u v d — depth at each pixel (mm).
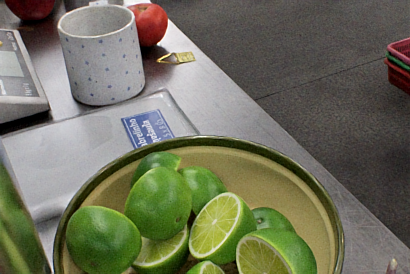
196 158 418
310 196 369
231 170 417
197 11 2663
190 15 2626
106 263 311
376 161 1652
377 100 1933
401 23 2451
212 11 2655
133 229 322
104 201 387
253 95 1996
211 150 414
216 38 2404
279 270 263
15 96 529
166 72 614
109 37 514
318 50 2268
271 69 2152
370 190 1546
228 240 318
